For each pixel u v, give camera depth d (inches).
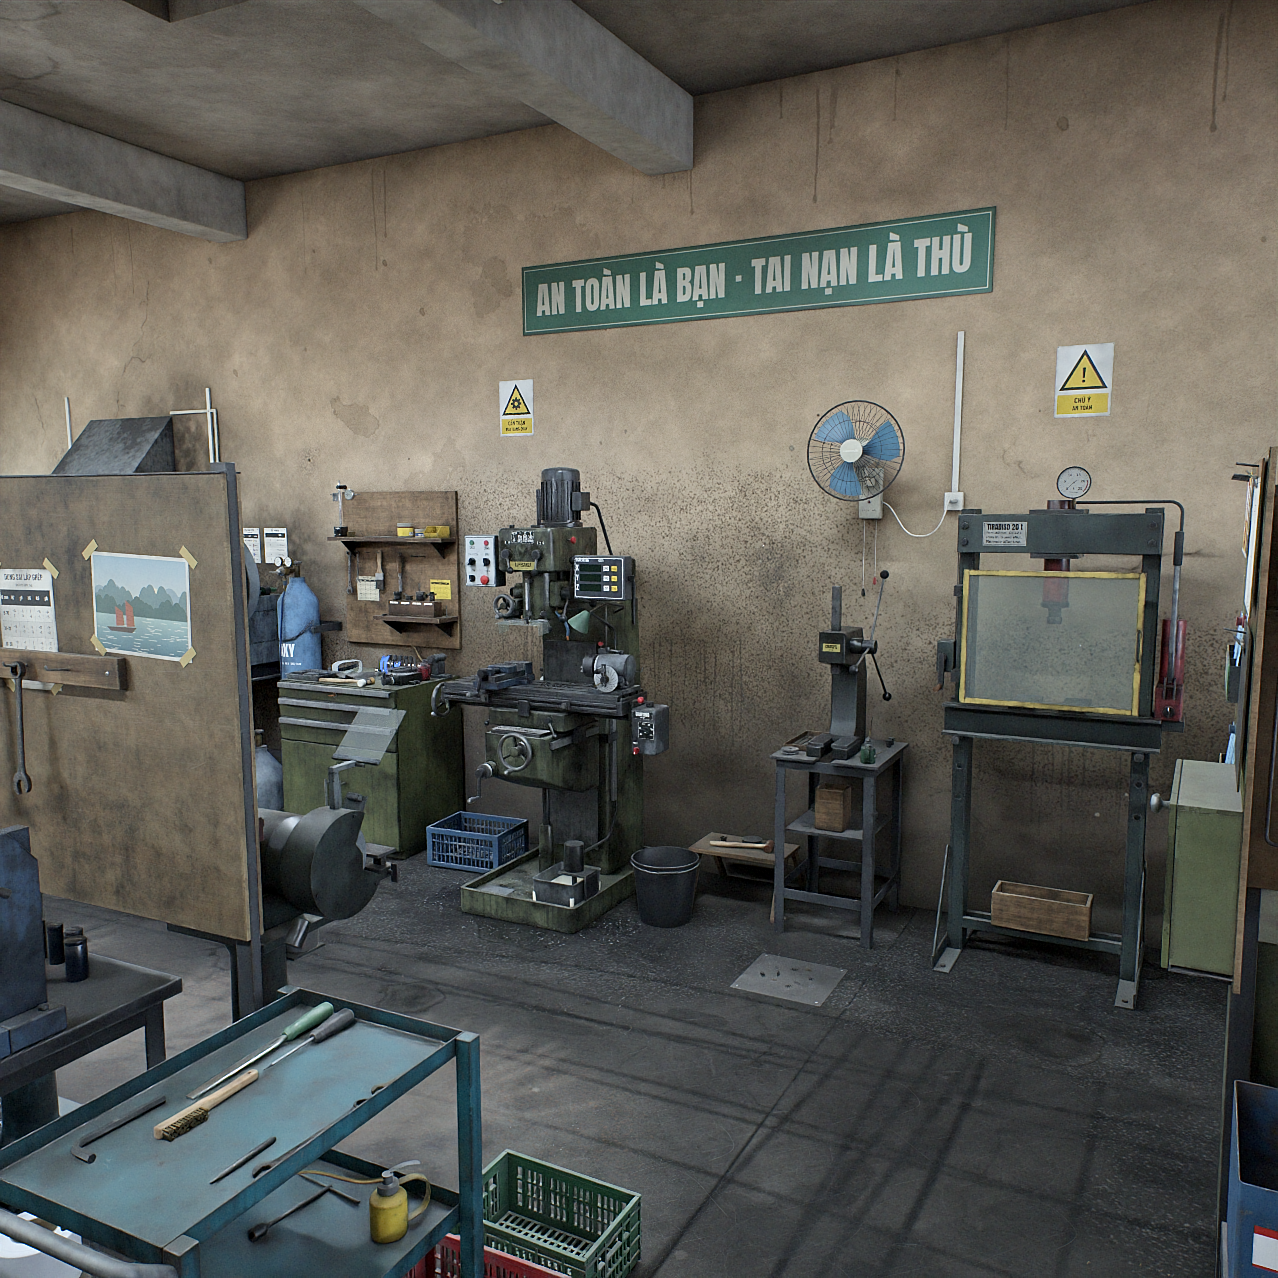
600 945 172.06
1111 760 170.64
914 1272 99.55
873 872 169.45
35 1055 73.01
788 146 182.52
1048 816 176.02
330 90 186.17
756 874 201.33
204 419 252.71
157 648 80.26
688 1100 127.56
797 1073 133.47
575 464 208.66
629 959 166.73
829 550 187.45
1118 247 161.85
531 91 154.77
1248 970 83.23
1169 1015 148.75
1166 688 151.17
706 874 204.66
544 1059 137.06
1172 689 150.83
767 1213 107.54
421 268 219.66
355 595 236.72
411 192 218.55
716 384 193.40
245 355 244.43
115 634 82.20
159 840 82.76
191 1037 143.82
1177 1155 117.35
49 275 270.81
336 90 186.15
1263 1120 82.64
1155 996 154.37
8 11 158.40
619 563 172.74
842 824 172.84
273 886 93.39
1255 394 156.14
